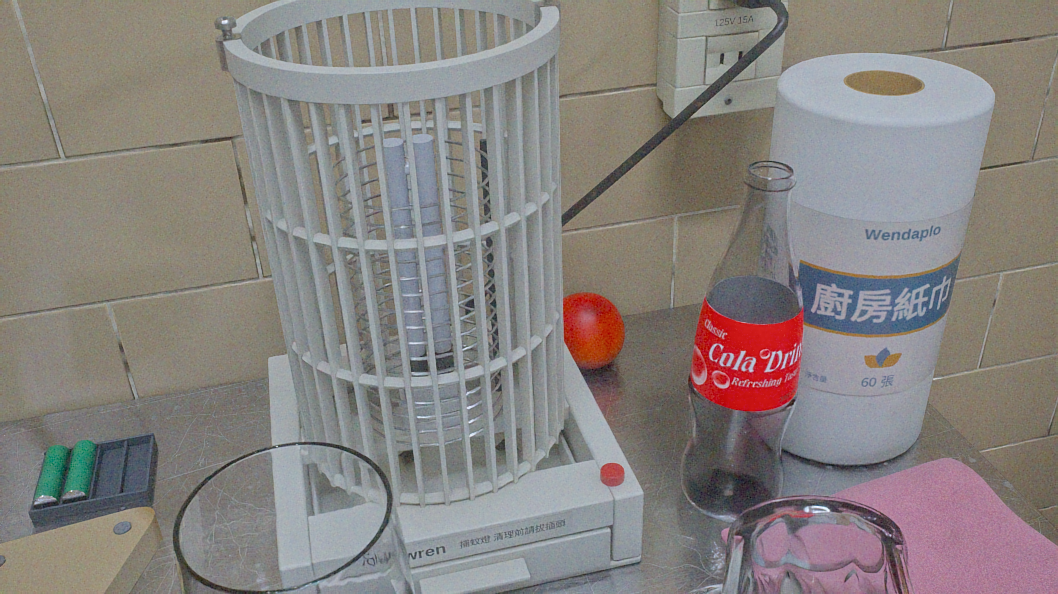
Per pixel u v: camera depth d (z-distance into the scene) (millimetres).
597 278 736
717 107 638
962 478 536
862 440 583
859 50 693
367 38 520
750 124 701
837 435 583
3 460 633
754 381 501
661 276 749
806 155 513
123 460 617
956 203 511
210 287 663
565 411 575
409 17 603
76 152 595
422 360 541
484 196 522
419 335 533
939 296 542
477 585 493
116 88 582
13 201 601
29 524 581
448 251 430
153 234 633
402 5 513
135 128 596
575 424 566
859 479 586
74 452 613
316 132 402
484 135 541
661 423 639
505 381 486
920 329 547
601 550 521
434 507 505
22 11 549
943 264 530
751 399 507
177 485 606
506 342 471
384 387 468
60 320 647
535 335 495
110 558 528
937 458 599
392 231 424
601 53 646
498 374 582
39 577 518
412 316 525
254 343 692
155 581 538
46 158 592
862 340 545
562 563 518
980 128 495
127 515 557
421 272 432
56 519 584
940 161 490
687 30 605
